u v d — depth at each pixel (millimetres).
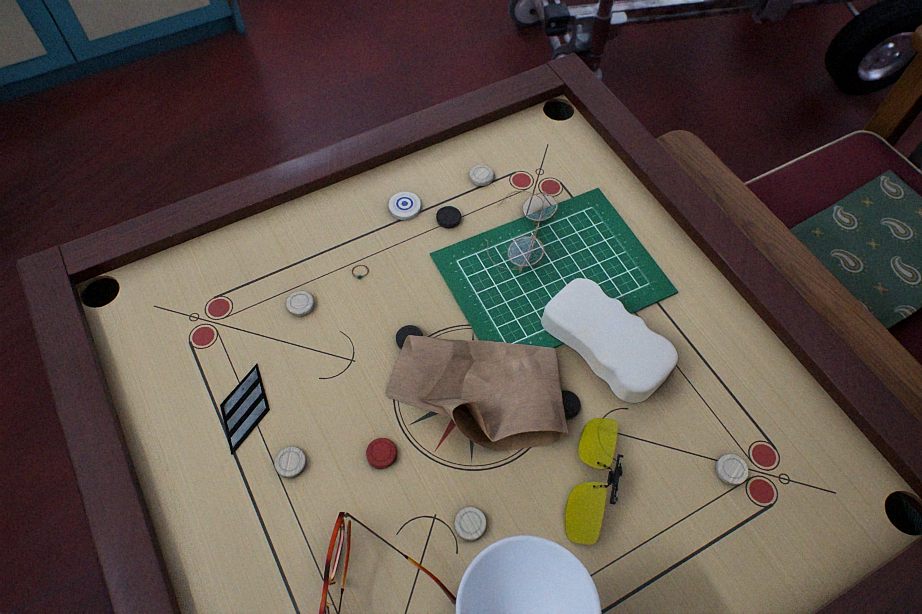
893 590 628
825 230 1116
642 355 724
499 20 1991
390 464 695
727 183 942
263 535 662
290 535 662
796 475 701
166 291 800
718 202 925
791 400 743
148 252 820
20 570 1211
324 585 604
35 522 1253
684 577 649
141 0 1729
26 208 1616
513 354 744
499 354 752
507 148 922
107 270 810
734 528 673
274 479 690
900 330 1039
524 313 789
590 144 928
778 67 1908
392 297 800
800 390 749
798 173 1206
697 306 801
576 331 740
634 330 738
